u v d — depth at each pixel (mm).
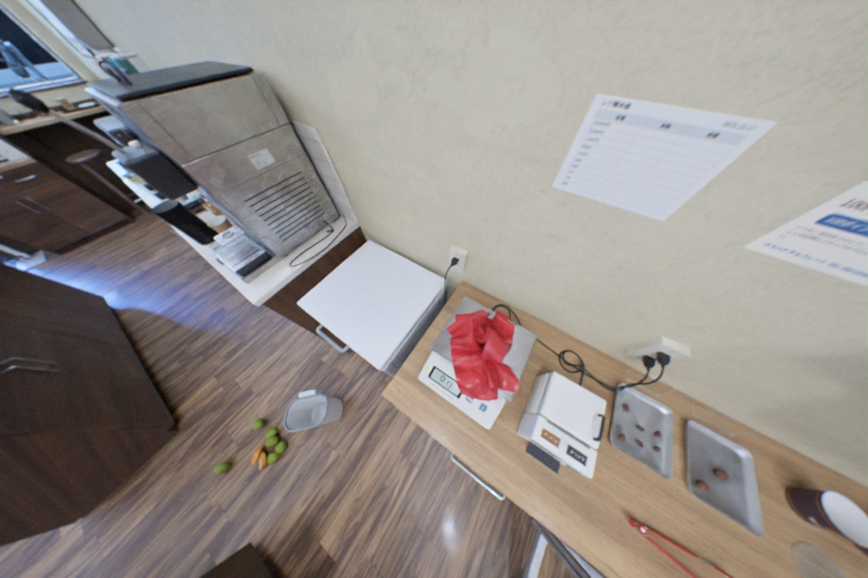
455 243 727
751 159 249
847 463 476
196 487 1109
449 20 312
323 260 962
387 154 595
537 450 522
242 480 1127
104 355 1273
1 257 2101
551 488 506
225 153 586
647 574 424
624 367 668
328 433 1254
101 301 1680
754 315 368
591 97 289
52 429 816
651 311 485
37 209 1929
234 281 831
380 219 899
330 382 1422
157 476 1135
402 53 381
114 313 1748
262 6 465
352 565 951
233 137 584
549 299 663
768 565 425
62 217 2057
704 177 282
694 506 480
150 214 2458
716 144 256
